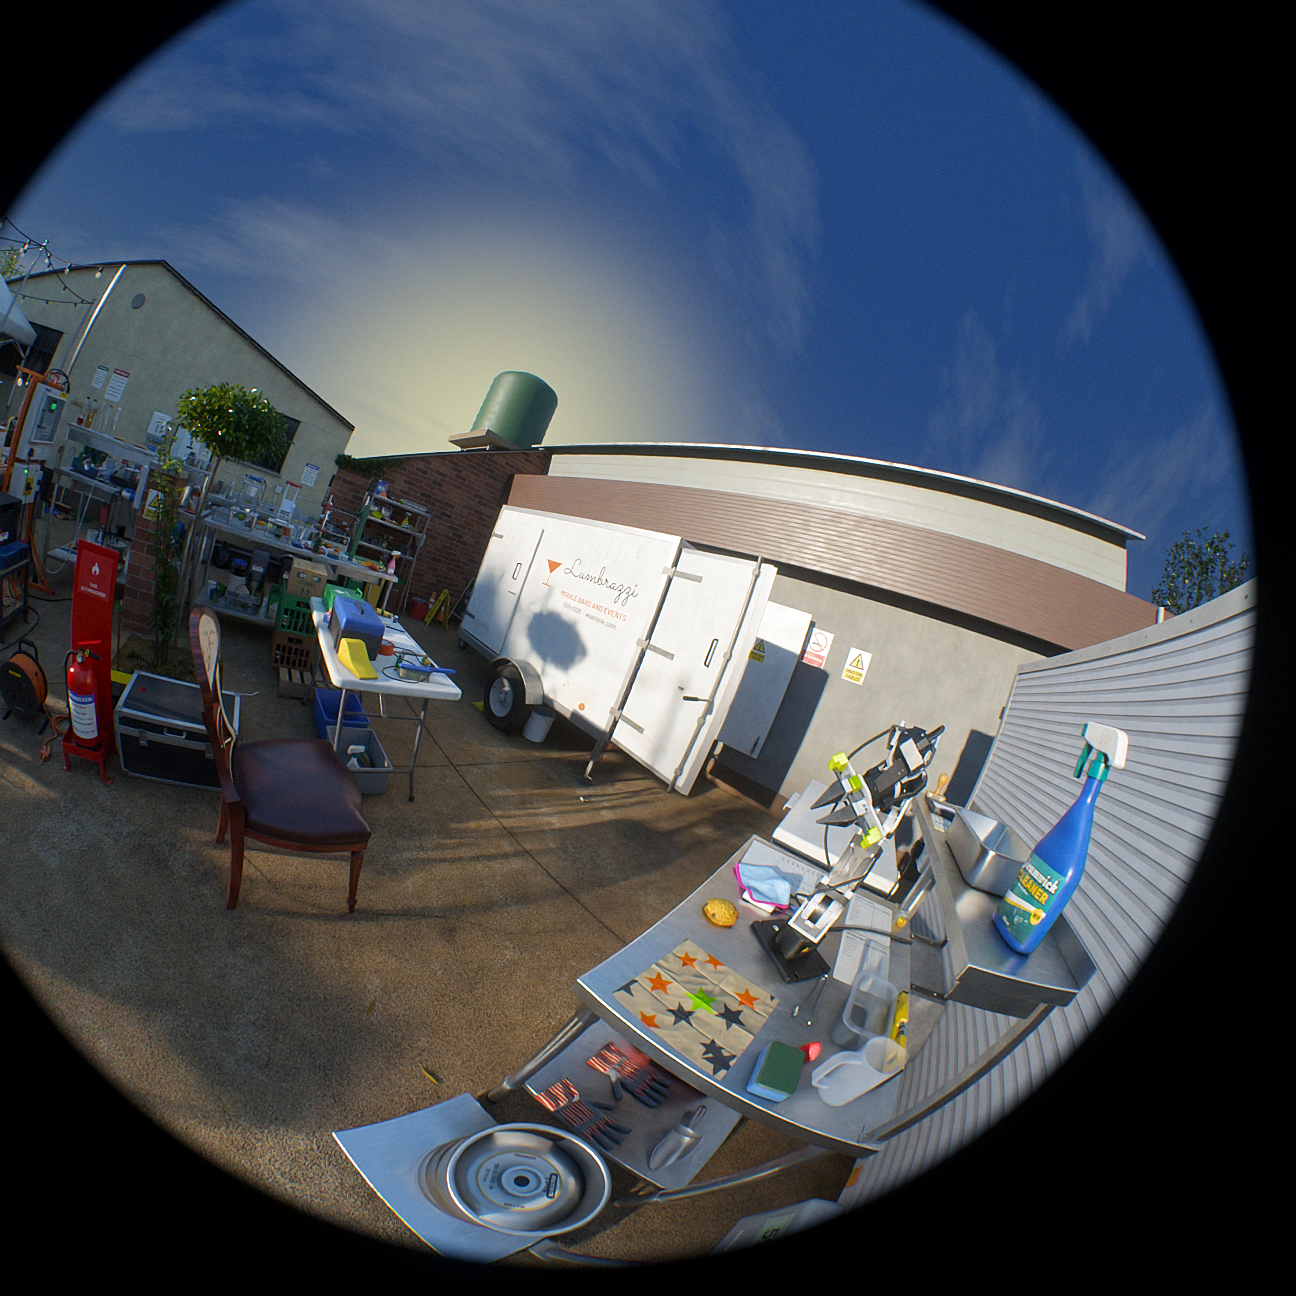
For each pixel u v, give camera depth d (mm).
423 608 5829
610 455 6161
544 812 2149
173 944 341
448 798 1929
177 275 2072
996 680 1859
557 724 3780
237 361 3304
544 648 3216
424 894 1175
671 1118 285
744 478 4444
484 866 1491
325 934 764
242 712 1664
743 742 3198
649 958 447
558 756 3043
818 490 3755
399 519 5678
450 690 1692
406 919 1007
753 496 3620
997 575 1860
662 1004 344
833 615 3073
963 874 261
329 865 1080
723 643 2113
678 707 2220
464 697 3561
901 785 411
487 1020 684
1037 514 1905
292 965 574
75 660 618
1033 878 125
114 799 584
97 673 707
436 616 6547
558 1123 325
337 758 1143
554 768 2802
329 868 1065
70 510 1959
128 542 2544
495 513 6851
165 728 875
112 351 1827
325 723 1851
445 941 977
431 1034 562
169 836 678
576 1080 415
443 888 1253
